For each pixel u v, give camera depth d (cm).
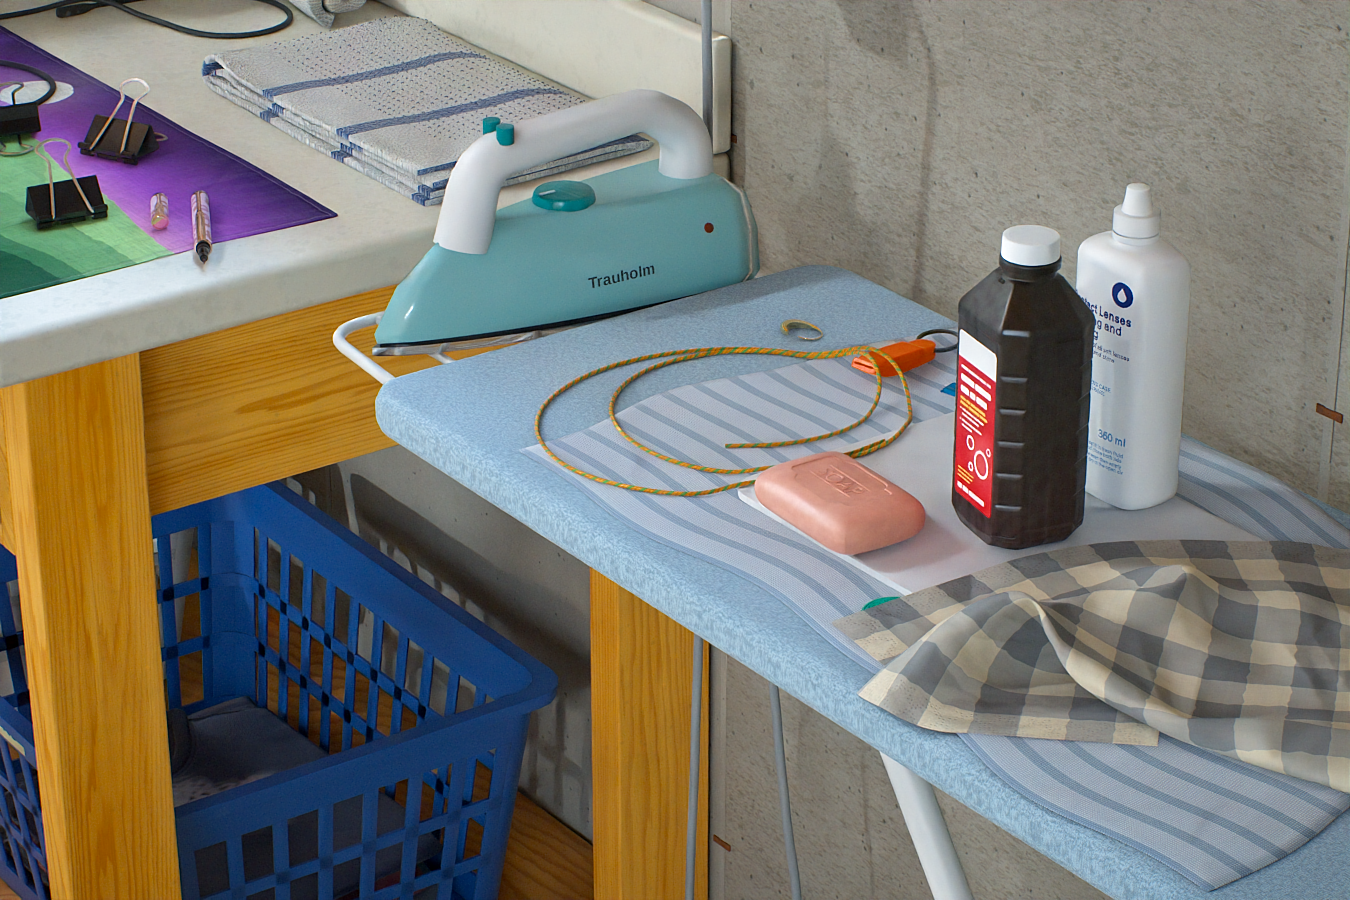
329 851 262.9
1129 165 215.8
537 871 288.4
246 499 304.3
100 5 282.4
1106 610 181.0
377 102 254.5
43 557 229.2
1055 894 241.6
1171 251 190.5
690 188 228.2
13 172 246.6
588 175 246.1
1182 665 178.5
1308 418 208.1
